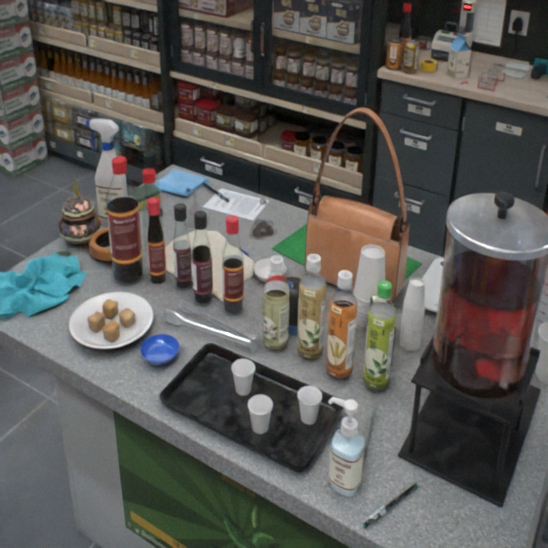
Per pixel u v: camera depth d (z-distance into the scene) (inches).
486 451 52.69
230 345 62.63
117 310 65.08
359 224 66.59
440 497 49.58
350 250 67.37
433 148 123.57
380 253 63.11
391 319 55.30
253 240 77.30
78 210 73.65
